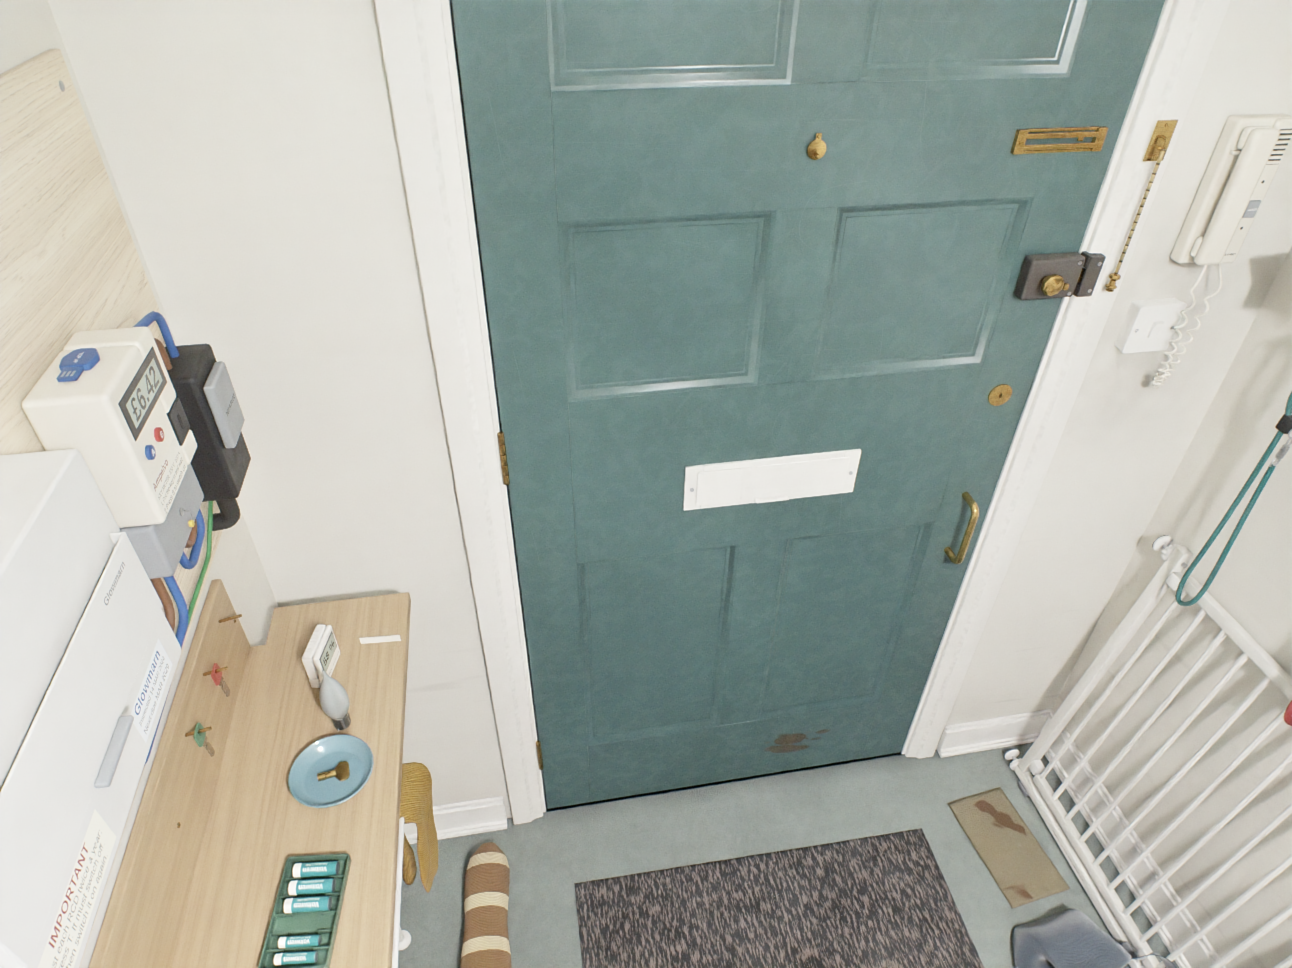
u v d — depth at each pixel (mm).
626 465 1343
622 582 1527
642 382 1262
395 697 1130
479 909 1690
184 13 858
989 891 1798
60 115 812
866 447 1412
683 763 1919
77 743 556
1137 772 1782
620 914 1751
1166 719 1682
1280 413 1357
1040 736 1929
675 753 1887
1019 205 1188
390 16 878
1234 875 1545
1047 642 1878
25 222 733
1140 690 1661
